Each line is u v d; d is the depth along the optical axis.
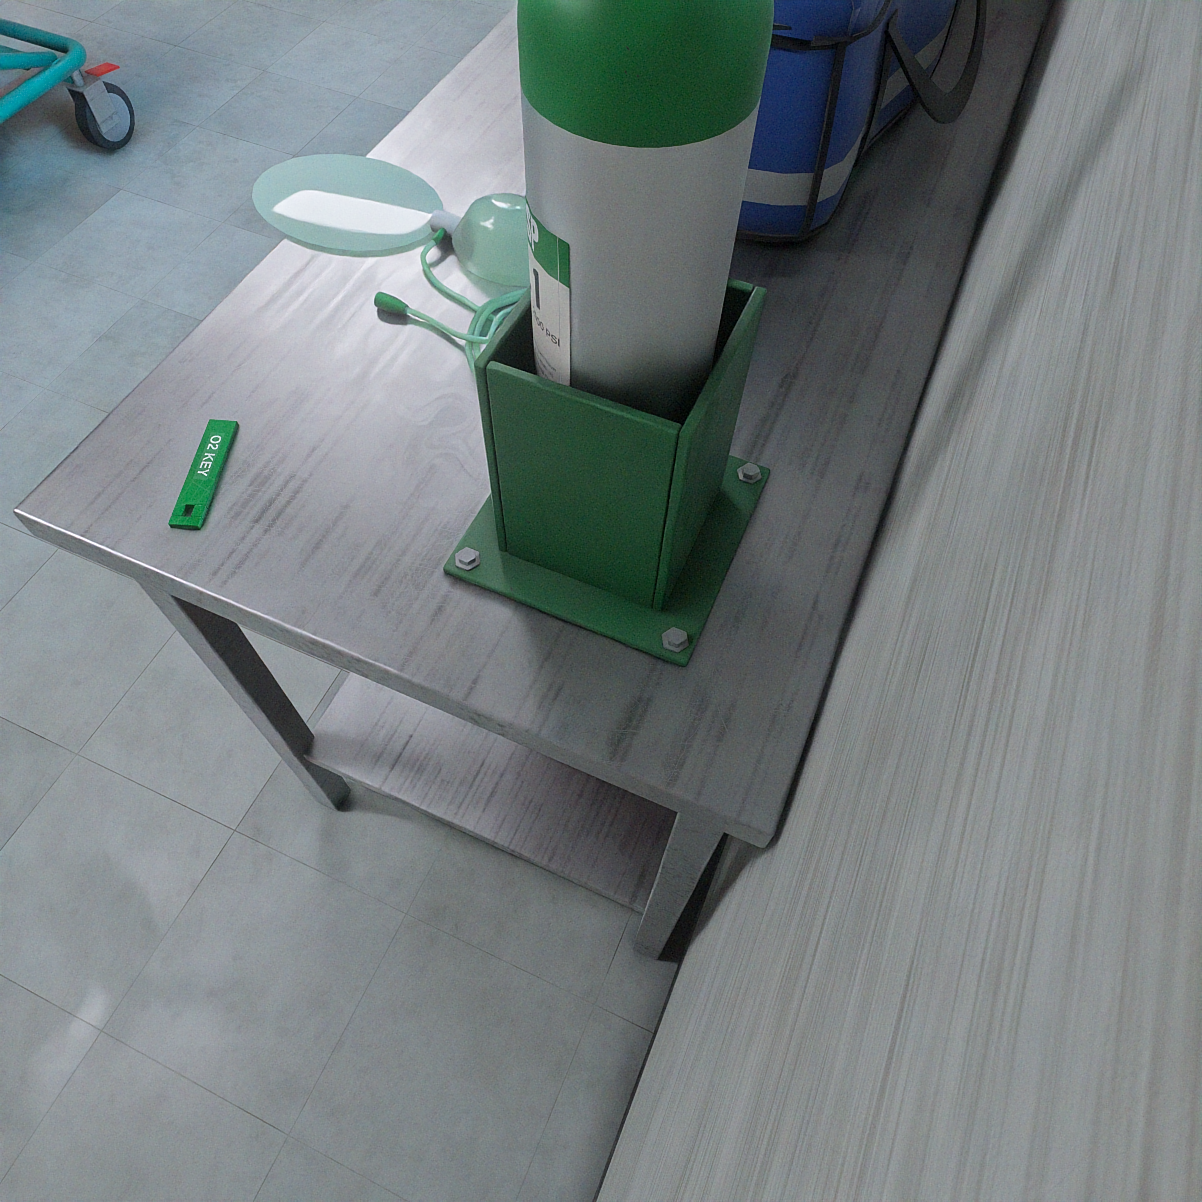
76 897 1.275
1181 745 0.118
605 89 0.347
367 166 0.912
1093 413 0.223
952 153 0.960
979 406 0.425
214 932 1.255
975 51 0.940
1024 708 0.188
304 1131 1.131
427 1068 1.171
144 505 0.686
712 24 0.334
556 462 0.540
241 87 2.391
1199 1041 0.092
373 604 0.643
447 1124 1.138
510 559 0.657
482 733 1.184
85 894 1.278
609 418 0.486
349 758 1.161
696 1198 0.358
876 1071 0.193
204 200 2.130
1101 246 0.290
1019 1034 0.133
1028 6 1.136
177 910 1.269
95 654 1.482
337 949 1.247
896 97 0.929
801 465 0.722
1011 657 0.212
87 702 1.436
